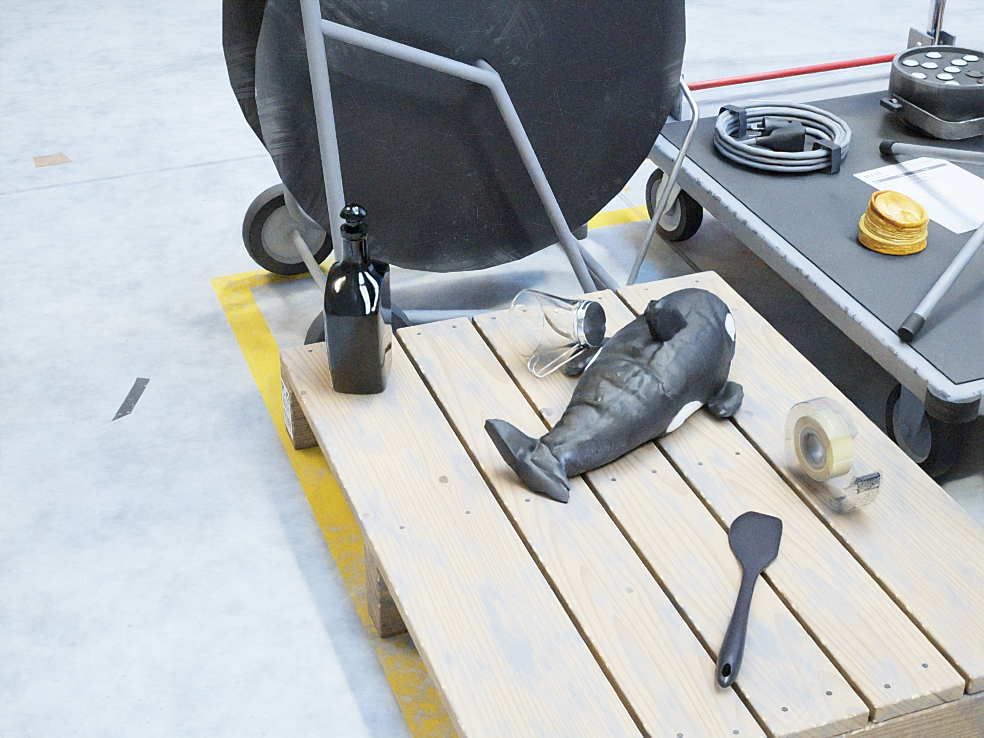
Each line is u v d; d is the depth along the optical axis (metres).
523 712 1.361
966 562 1.538
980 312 1.826
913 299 1.854
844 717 1.356
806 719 1.353
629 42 2.006
